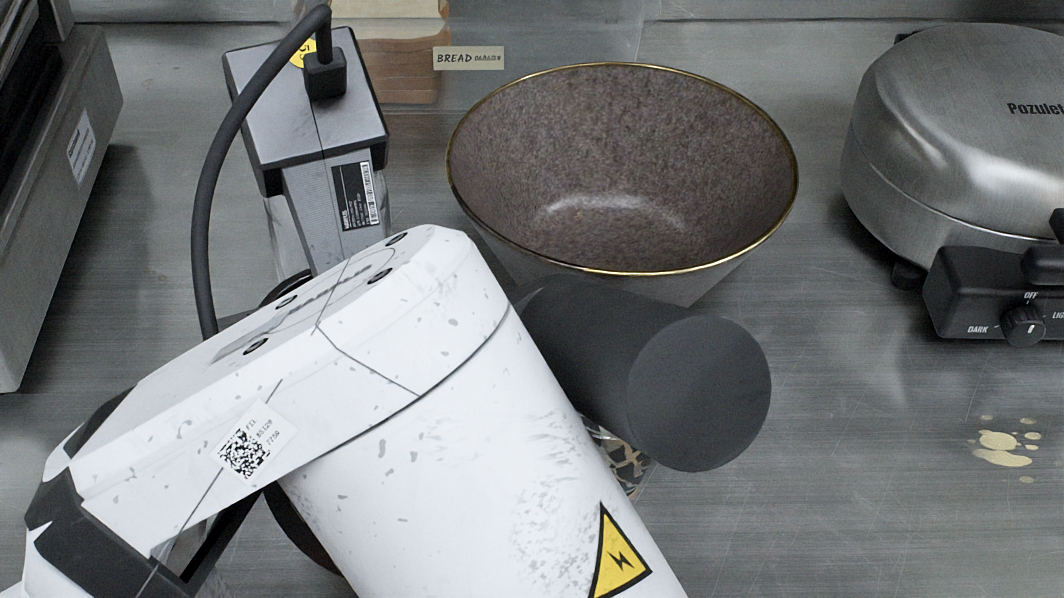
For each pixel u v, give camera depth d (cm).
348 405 20.9
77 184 81.6
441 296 21.4
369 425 21.1
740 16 107.9
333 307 21.6
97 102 86.5
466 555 21.9
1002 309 72.8
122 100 92.9
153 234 84.7
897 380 74.4
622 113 82.6
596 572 23.0
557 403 23.5
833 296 80.2
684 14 107.6
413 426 21.2
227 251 83.4
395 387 21.0
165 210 86.8
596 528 23.2
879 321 78.4
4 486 67.7
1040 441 70.7
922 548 64.9
